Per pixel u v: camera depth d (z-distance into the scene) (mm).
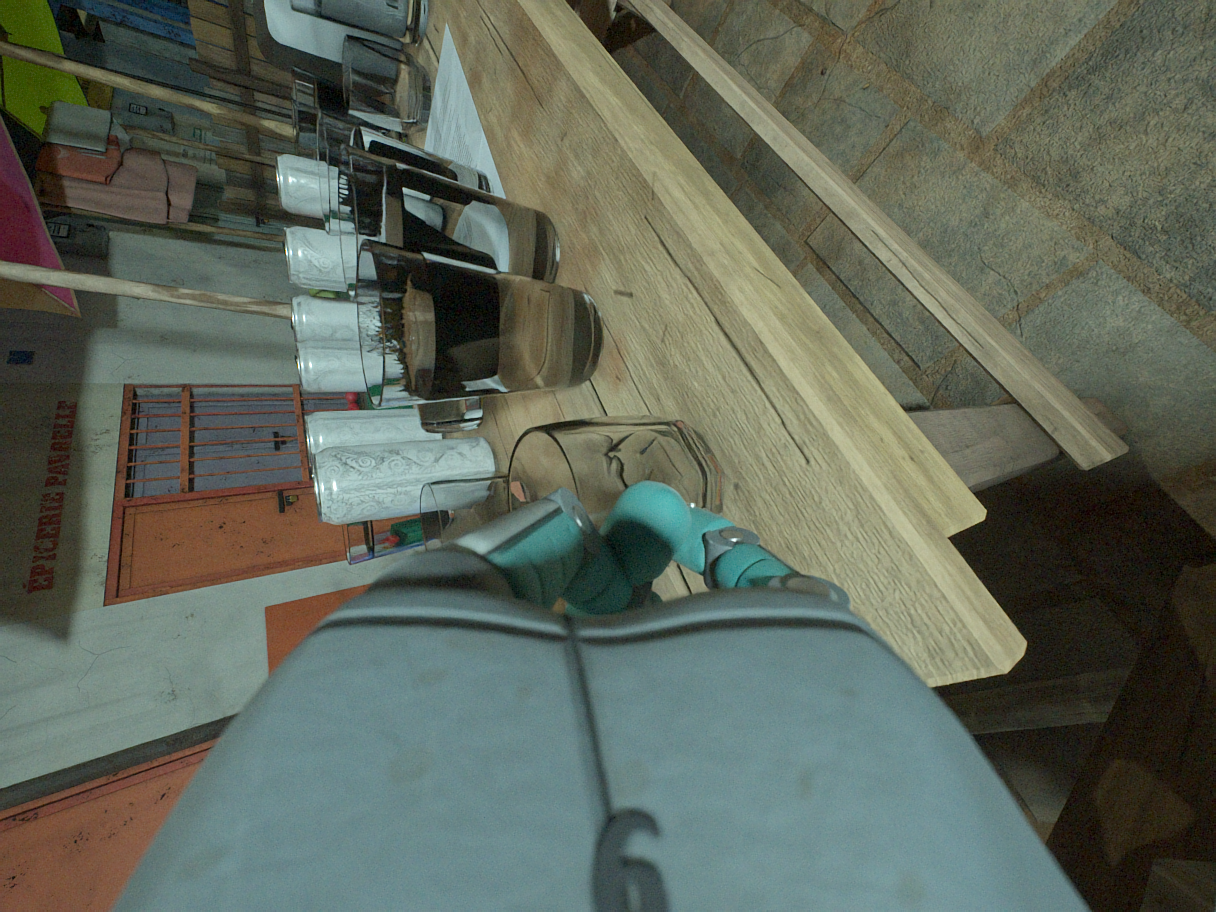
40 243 2238
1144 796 217
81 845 1871
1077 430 386
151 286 1151
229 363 3243
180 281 3438
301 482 3008
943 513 192
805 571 174
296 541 2827
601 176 257
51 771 1912
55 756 1938
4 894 1734
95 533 2404
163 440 2923
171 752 2038
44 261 2254
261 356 3379
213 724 2138
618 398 263
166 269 3444
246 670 2357
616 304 257
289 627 2526
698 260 204
